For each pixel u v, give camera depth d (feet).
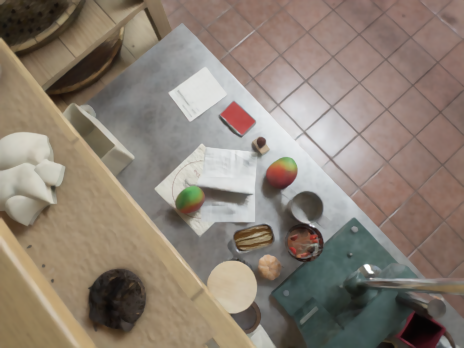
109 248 1.258
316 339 1.972
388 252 2.760
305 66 5.941
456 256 5.353
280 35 6.049
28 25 2.899
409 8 6.030
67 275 1.249
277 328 2.770
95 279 1.243
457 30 5.929
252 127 3.035
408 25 5.981
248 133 3.028
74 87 3.559
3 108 1.361
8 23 2.910
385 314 1.829
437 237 5.411
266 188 2.947
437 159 5.600
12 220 1.289
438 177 5.555
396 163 5.619
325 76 5.898
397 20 6.004
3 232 0.467
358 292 1.904
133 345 1.202
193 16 6.176
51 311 0.436
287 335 2.759
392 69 5.868
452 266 5.333
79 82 3.552
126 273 1.209
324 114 5.796
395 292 1.844
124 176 3.016
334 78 5.886
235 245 2.819
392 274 1.932
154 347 1.198
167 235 2.921
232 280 2.298
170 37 3.201
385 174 5.599
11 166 1.189
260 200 2.933
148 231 1.263
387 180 5.582
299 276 2.755
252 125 3.001
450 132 5.659
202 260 2.877
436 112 5.721
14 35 2.890
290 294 2.737
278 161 2.775
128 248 1.255
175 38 3.197
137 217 1.272
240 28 6.101
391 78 5.844
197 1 6.220
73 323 0.451
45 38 2.785
